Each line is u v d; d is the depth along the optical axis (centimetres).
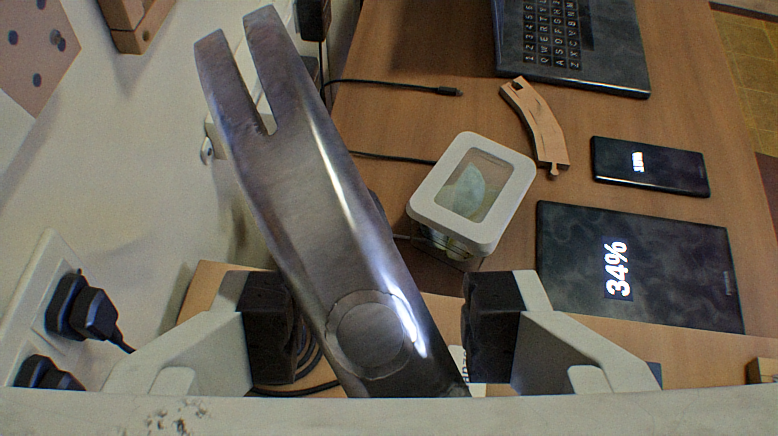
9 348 27.9
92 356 37.9
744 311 63.1
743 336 49.5
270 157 9.8
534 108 77.2
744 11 221.1
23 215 29.0
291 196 9.6
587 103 80.0
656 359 48.1
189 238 52.9
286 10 61.2
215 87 10.8
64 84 30.9
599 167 72.5
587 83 80.3
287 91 10.2
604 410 7.0
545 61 82.0
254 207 9.8
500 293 11.1
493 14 73.1
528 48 83.4
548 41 84.5
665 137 77.2
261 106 53.9
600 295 62.7
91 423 6.6
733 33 212.1
